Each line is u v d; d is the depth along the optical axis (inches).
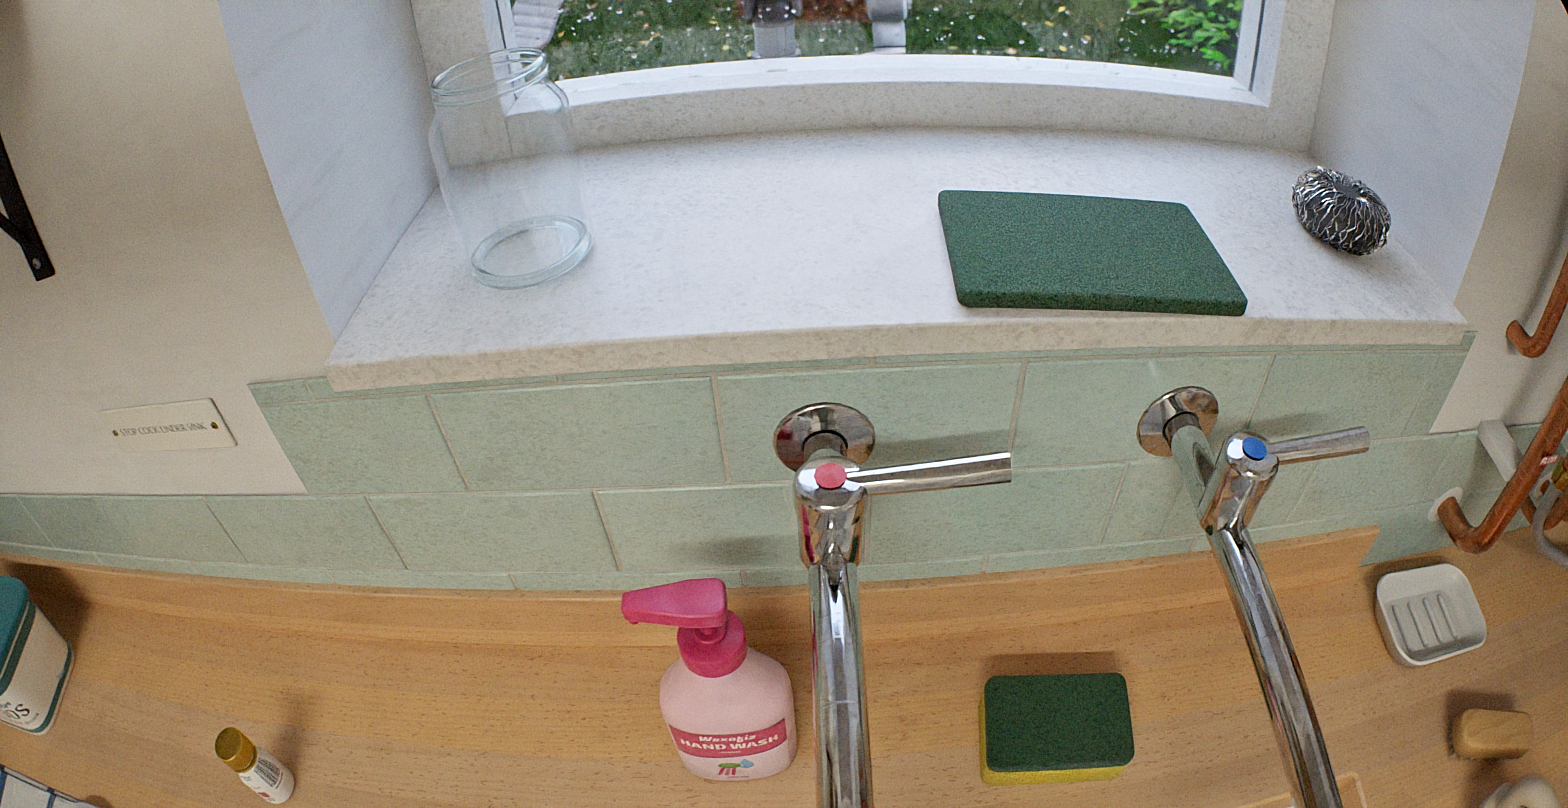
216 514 18.47
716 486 17.44
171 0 9.32
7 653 16.27
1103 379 15.33
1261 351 14.77
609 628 20.80
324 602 20.60
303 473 17.22
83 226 12.16
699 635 15.05
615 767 18.85
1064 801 17.22
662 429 16.23
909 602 19.96
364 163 15.71
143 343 14.51
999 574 19.61
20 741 17.37
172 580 20.55
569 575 19.69
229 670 20.74
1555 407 13.00
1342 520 18.88
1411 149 14.38
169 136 11.16
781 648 21.23
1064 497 17.75
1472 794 14.07
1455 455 17.14
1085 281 13.83
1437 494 18.34
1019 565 19.50
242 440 16.70
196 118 11.02
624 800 18.17
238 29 10.37
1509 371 15.07
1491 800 12.63
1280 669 11.20
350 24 14.31
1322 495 18.05
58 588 22.05
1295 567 19.81
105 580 21.07
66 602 22.42
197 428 16.23
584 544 18.79
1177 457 15.39
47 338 14.15
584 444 16.52
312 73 13.11
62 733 18.04
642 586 19.94
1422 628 18.23
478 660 21.27
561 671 20.98
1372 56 15.05
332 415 15.92
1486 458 17.29
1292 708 10.63
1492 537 15.96
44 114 10.12
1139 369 15.14
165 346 14.61
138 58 9.92
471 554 19.17
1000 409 15.90
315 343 14.76
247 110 11.10
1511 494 15.01
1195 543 19.25
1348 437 12.48
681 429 16.23
